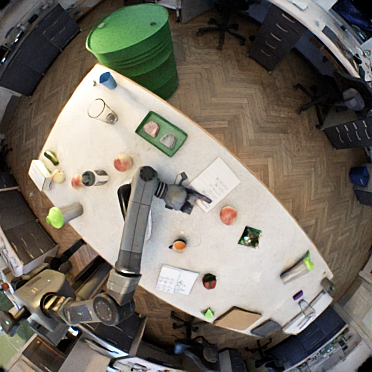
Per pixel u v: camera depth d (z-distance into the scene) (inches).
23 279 16.03
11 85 36.03
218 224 26.23
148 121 24.70
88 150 26.00
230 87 53.60
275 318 29.00
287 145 54.98
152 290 28.96
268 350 73.13
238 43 49.46
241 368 51.19
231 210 23.22
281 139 54.89
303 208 57.72
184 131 24.67
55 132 25.97
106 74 20.82
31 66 40.54
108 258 28.58
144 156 25.55
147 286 28.89
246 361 75.11
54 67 55.07
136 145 25.40
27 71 40.49
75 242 42.79
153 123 23.80
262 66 50.59
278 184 57.35
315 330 52.96
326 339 36.50
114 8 47.13
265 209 25.42
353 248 57.81
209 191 25.40
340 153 52.26
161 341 74.66
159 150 25.29
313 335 50.43
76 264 68.99
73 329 35.95
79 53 53.58
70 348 26.87
